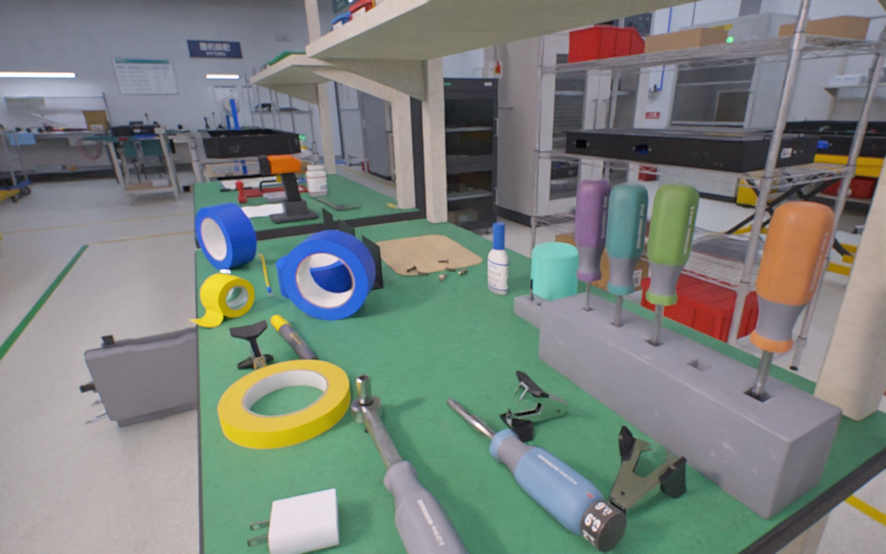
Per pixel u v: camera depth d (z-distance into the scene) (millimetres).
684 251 381
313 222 1205
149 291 2950
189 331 1607
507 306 680
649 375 394
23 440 1626
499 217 4701
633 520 328
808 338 2203
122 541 1235
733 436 335
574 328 471
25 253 3810
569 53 2209
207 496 356
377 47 803
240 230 821
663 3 488
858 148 1619
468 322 632
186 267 3389
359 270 618
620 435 357
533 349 559
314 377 488
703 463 362
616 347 423
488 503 344
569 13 533
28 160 7857
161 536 1247
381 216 1278
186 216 5029
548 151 2390
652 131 2080
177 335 1595
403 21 563
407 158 1293
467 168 3741
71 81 7806
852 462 375
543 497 320
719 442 346
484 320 637
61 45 7614
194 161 2112
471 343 576
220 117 8972
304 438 412
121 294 2911
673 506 338
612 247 422
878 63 1526
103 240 4150
